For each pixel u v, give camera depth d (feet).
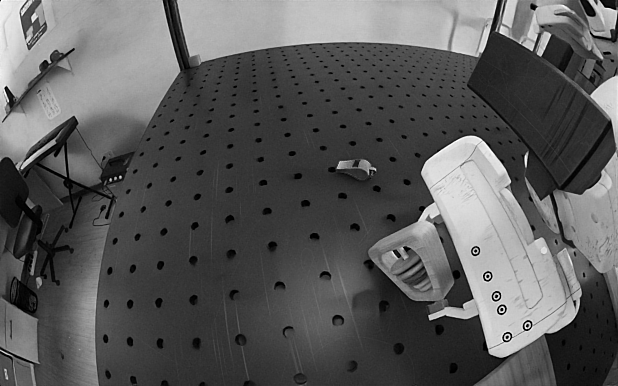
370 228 0.901
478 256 0.488
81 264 3.307
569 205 0.292
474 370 0.516
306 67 1.923
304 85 1.671
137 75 3.239
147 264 0.766
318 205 0.970
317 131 1.323
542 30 0.609
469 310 0.466
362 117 1.388
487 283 0.442
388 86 1.704
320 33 3.840
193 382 0.510
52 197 3.896
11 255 1.936
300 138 1.247
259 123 1.355
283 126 1.320
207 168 1.109
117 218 0.898
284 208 0.960
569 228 0.323
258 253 0.831
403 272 0.650
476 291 0.457
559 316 0.255
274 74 1.829
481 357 0.542
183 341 0.598
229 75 1.878
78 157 3.793
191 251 0.821
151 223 0.892
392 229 0.897
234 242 0.856
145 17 2.450
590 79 3.954
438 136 1.298
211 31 3.219
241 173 1.084
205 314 0.672
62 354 1.737
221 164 1.125
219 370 0.553
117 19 2.163
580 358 0.340
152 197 0.988
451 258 0.806
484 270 0.461
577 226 0.277
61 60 1.816
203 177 1.070
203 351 0.588
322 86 1.659
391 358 0.592
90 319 2.588
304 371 0.574
